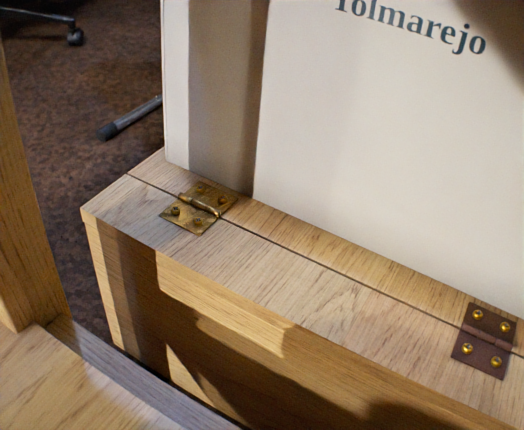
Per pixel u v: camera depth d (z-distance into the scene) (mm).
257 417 535
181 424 351
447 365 371
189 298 461
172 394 370
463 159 362
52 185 878
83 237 783
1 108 281
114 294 547
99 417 330
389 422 408
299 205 481
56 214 819
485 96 325
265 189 493
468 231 395
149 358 599
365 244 464
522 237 368
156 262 456
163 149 566
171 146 531
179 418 355
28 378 345
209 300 444
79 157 949
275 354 438
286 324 403
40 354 363
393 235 440
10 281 347
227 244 457
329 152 427
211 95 461
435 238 417
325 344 391
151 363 605
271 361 449
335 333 390
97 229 484
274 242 466
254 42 403
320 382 427
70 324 409
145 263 469
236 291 416
